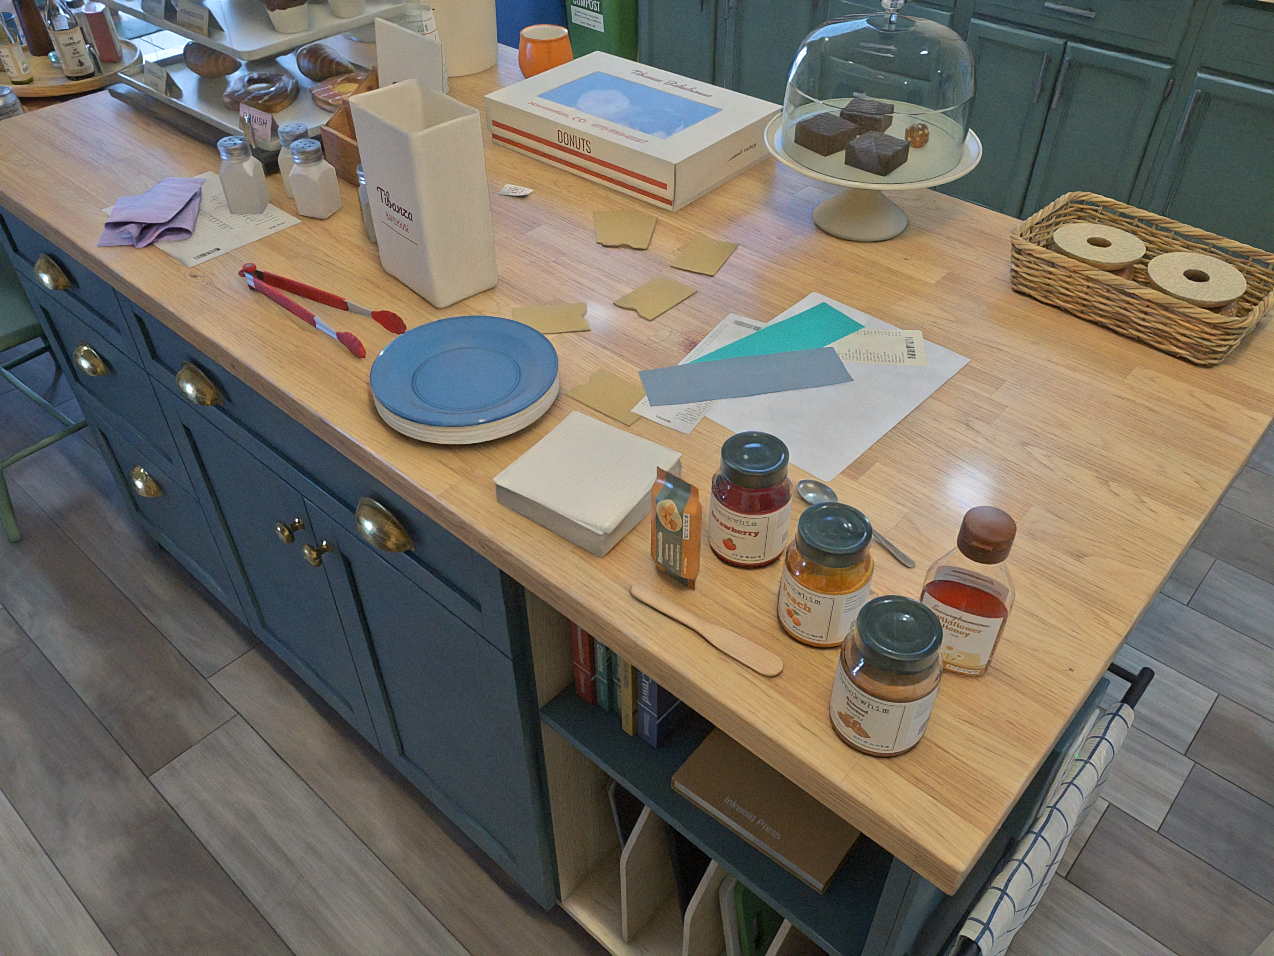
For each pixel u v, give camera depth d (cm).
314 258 129.9
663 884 143.3
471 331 110.6
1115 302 114.3
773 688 79.2
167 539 198.9
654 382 109.4
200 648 197.9
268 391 111.9
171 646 198.2
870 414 105.3
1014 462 99.7
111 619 203.4
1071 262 114.9
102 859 165.1
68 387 262.3
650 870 136.2
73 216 138.5
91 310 152.8
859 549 75.5
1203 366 112.0
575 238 133.9
